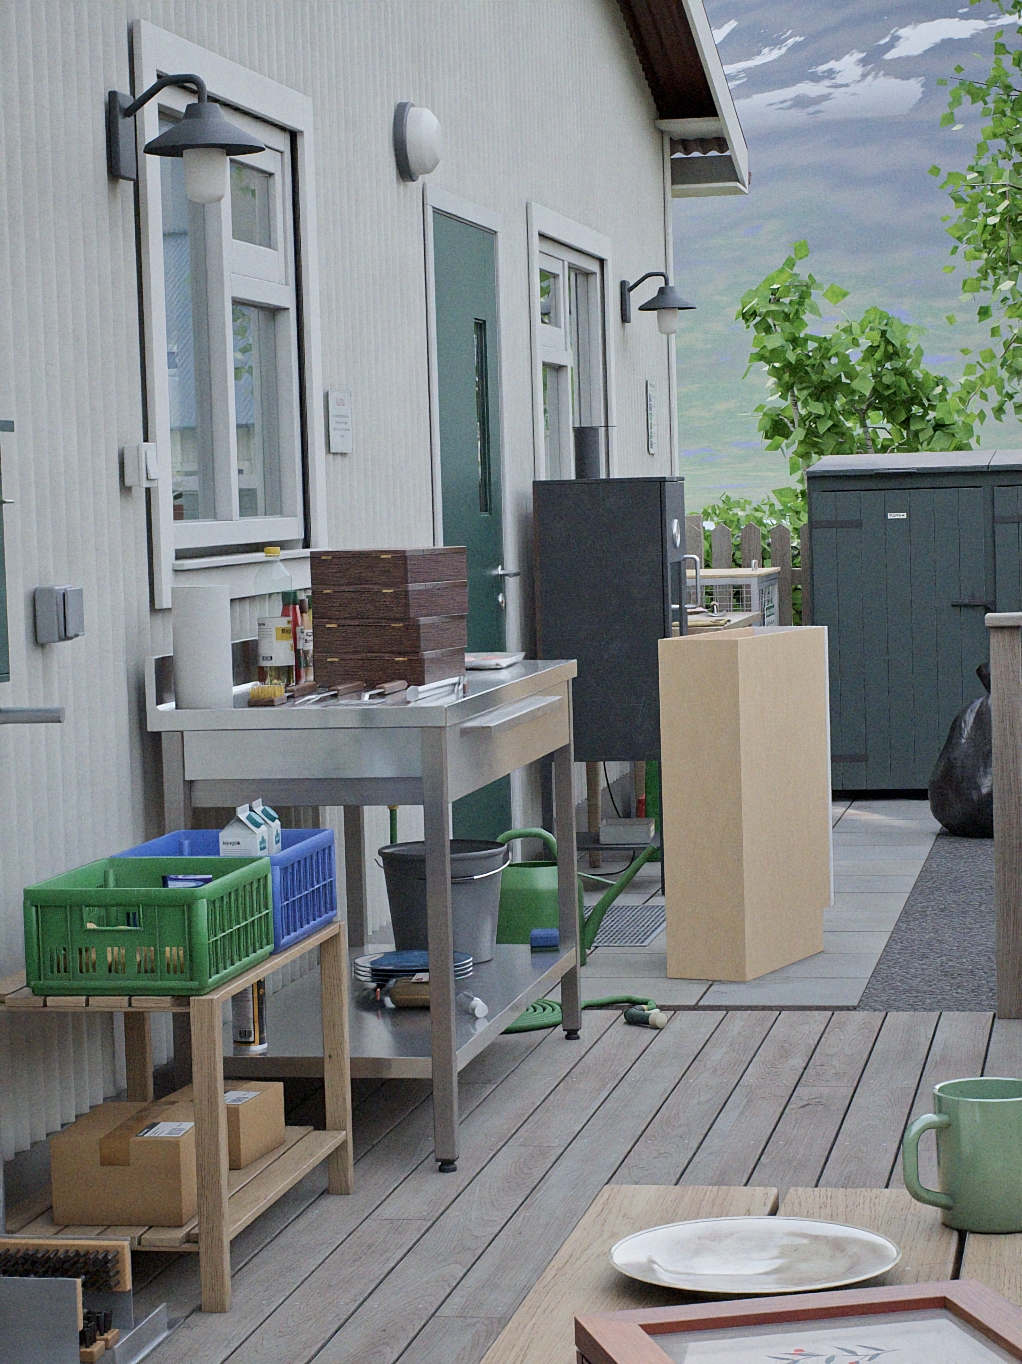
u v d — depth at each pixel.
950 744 10.733
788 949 7.962
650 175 12.402
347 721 5.617
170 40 5.950
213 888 4.751
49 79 5.364
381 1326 4.626
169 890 4.707
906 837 10.706
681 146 13.102
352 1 7.502
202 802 5.733
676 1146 5.816
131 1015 5.559
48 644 5.288
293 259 6.951
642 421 12.033
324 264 7.179
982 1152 2.097
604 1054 6.783
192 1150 4.863
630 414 11.734
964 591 11.775
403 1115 6.187
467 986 6.435
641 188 12.119
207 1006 4.701
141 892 4.716
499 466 9.182
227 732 5.681
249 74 6.496
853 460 12.315
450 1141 5.644
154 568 5.841
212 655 5.696
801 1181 5.494
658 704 9.349
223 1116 4.731
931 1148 5.730
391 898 6.761
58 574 5.352
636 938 8.507
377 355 7.704
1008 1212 2.100
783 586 12.832
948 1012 7.175
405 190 8.046
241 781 5.715
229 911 4.854
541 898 7.989
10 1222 4.868
